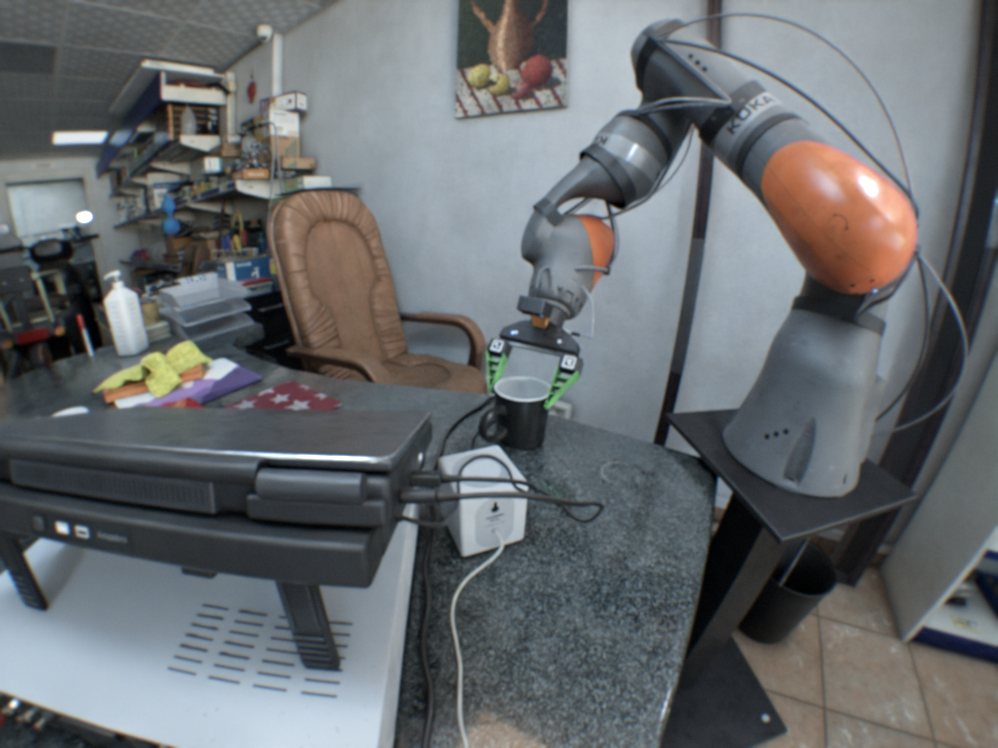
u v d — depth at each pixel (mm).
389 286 1728
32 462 176
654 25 476
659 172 599
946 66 595
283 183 1938
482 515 399
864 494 442
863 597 975
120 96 1954
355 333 1598
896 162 764
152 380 732
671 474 563
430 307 1888
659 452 620
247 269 1766
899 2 596
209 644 224
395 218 1827
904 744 544
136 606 236
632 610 349
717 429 630
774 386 498
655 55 484
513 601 364
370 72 1612
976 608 740
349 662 234
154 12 1272
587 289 644
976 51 536
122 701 167
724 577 632
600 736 235
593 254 636
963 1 506
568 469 579
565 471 574
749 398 559
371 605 283
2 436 181
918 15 584
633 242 1297
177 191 2638
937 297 757
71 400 677
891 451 899
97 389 680
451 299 1805
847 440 433
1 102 1560
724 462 538
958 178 677
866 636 843
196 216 2940
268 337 1829
